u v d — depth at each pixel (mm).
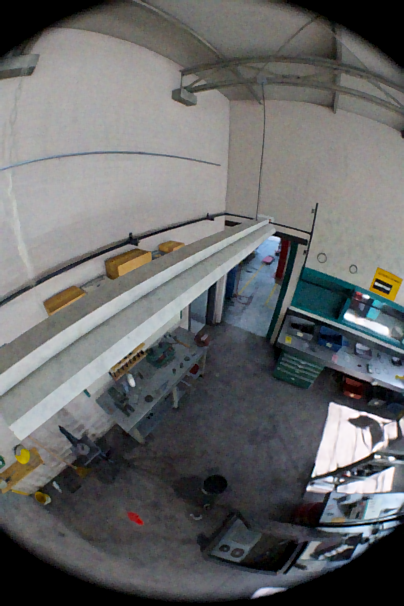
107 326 543
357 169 1674
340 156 1740
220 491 1518
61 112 665
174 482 1730
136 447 2148
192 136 1885
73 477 1452
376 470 735
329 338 2889
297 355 2809
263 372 3426
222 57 874
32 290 1078
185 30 409
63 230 1169
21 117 444
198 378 3337
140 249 1834
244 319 4797
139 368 2441
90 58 455
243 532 734
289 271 3301
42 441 1242
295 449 2039
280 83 873
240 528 785
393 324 4366
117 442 2165
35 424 284
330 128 1572
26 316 1070
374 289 2263
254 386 3167
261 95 1722
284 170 2384
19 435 236
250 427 2489
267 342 4113
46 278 1084
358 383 2746
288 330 3021
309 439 2133
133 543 764
